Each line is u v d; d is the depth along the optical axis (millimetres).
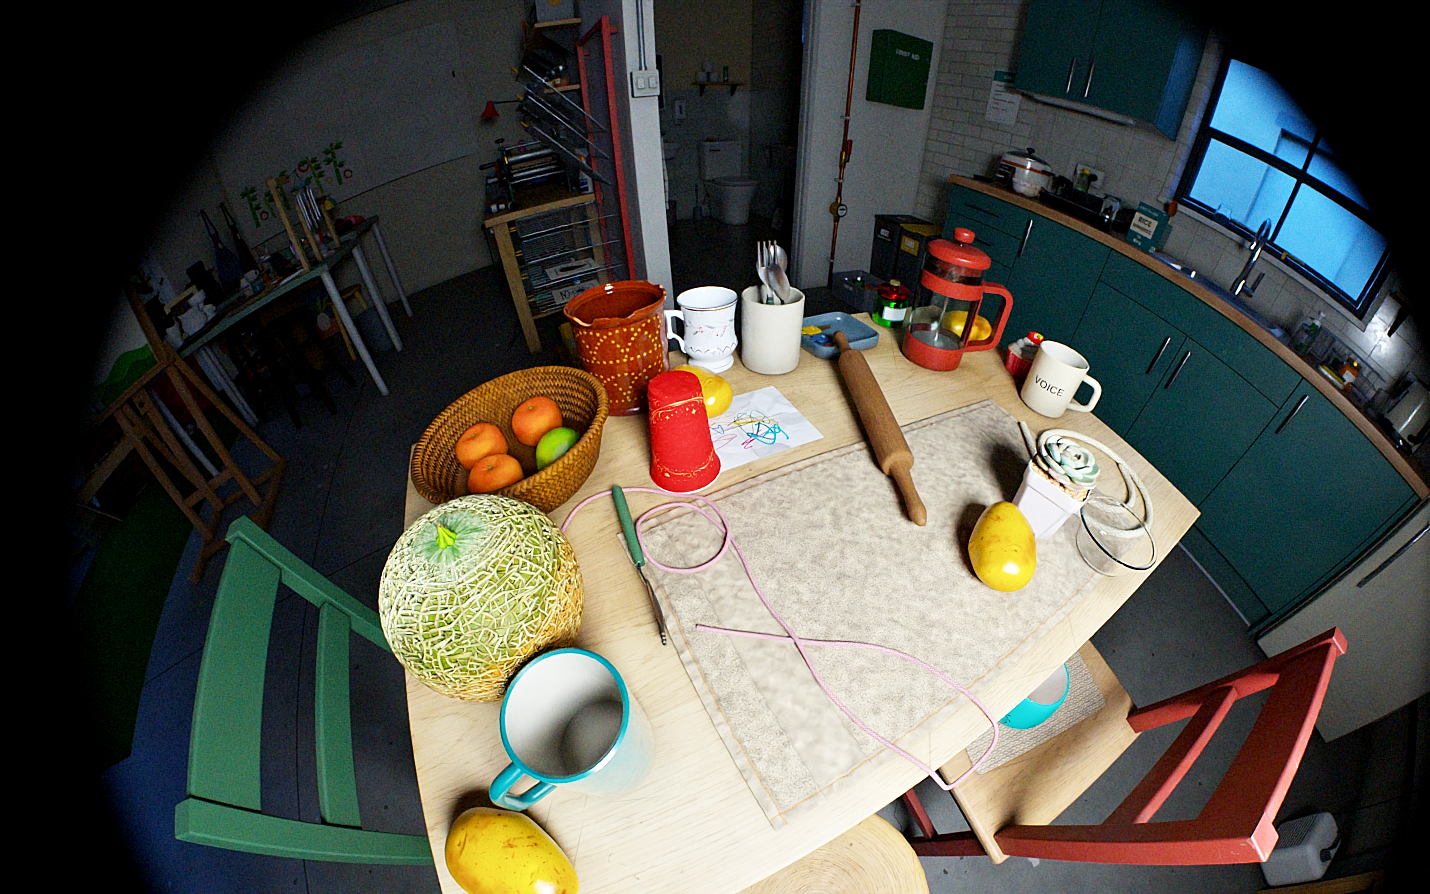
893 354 652
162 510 1436
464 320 2466
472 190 2675
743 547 412
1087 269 1289
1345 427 652
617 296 503
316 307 2467
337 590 461
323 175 1812
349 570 1245
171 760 706
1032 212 1358
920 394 585
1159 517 469
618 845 264
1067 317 1474
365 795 831
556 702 284
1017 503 427
